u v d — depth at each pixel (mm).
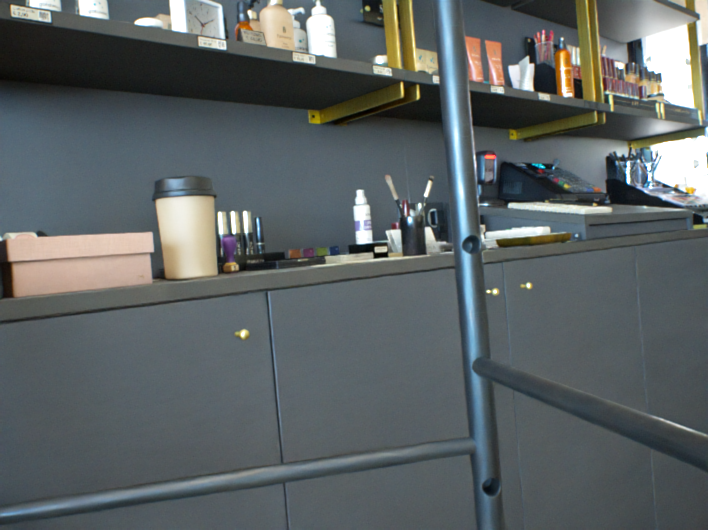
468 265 662
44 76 1096
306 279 912
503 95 1543
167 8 1297
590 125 1910
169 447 772
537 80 2035
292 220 1474
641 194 2196
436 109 1635
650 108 2049
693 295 1761
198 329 803
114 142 1215
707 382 1796
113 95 1218
